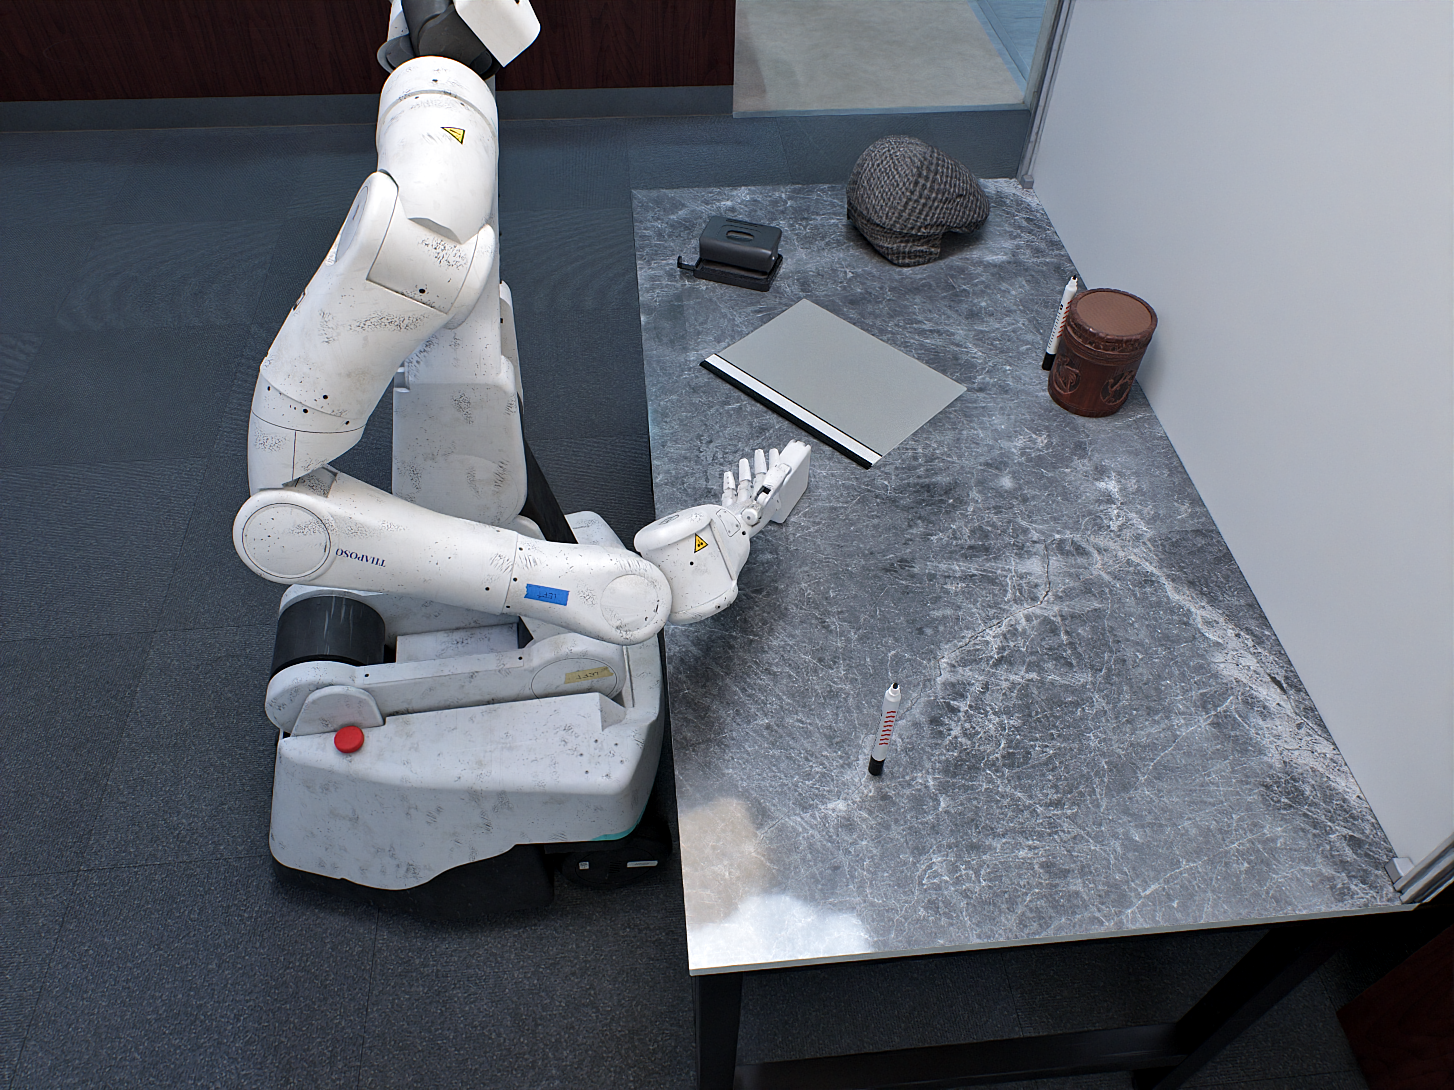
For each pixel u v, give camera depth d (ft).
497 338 3.772
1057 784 3.678
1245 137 4.136
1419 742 3.395
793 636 4.073
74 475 7.852
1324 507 3.792
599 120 11.576
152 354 8.788
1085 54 5.482
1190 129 4.526
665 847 5.613
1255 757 3.767
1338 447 3.698
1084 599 4.226
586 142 11.255
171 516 7.605
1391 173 3.370
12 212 10.124
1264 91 3.999
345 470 7.950
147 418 8.276
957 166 5.608
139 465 7.935
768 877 3.432
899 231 5.546
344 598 5.232
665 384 5.036
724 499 4.070
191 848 5.957
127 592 7.143
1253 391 4.180
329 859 5.375
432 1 3.053
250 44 10.681
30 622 6.961
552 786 4.905
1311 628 3.907
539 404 8.489
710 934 3.305
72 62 10.643
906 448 4.781
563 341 9.026
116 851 5.936
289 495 2.935
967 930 3.332
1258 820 3.606
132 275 9.506
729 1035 3.842
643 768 5.149
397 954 5.594
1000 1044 4.671
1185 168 4.583
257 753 6.361
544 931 5.691
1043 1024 5.434
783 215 6.033
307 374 2.802
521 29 3.059
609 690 5.298
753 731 3.791
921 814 3.591
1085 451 4.795
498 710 5.140
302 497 2.946
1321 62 3.670
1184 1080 4.976
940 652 4.039
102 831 6.013
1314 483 3.840
